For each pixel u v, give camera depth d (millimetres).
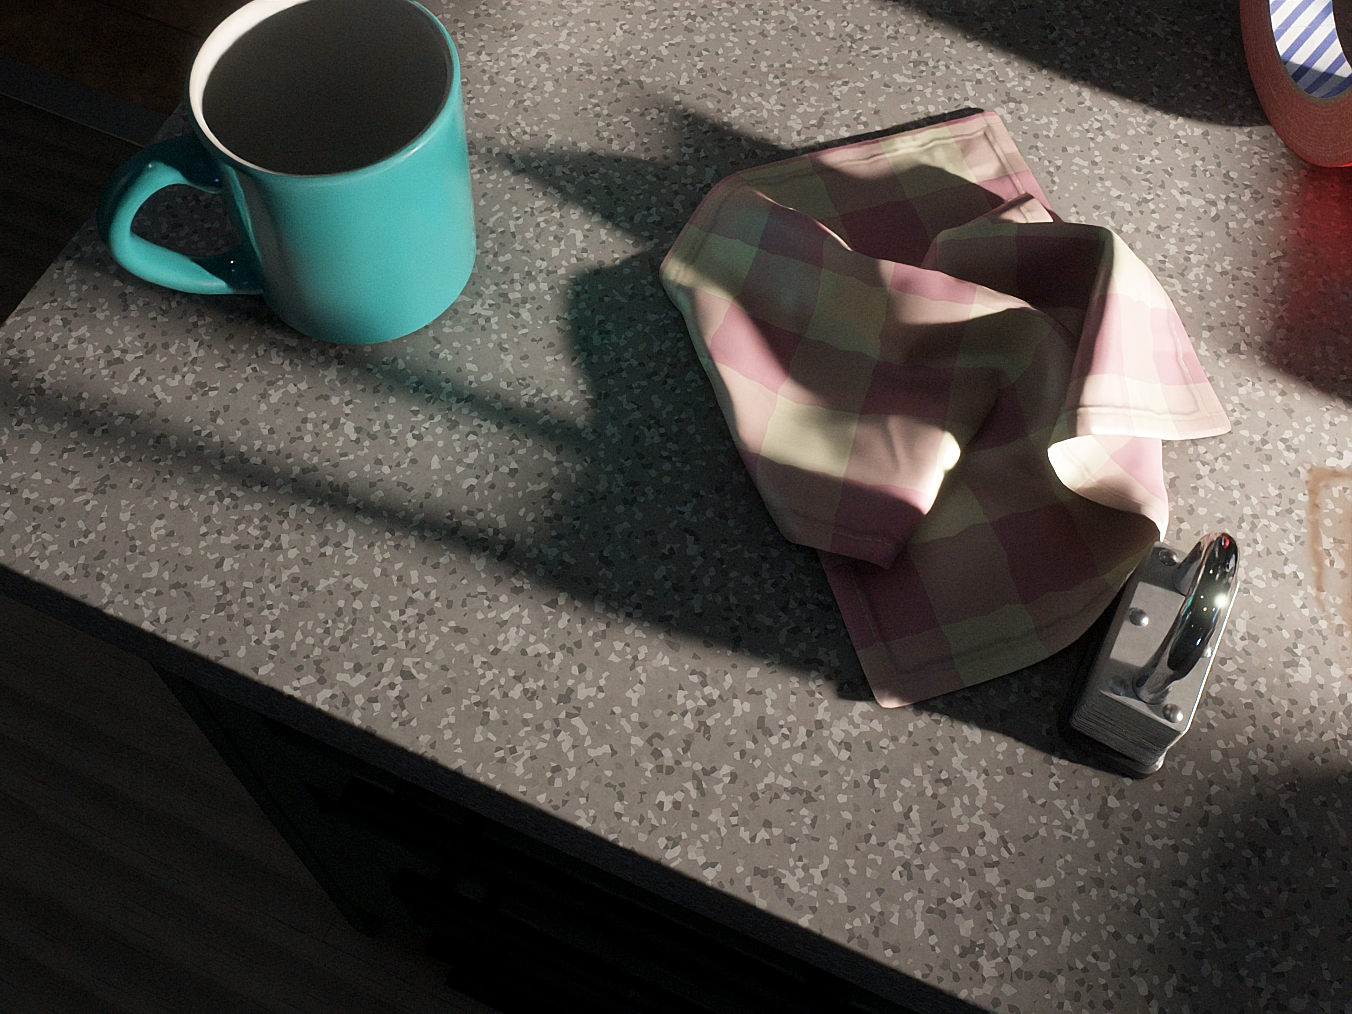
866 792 423
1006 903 408
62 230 1620
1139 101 572
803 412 485
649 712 435
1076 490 462
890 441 474
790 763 427
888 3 597
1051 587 458
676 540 465
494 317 509
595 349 503
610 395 493
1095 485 464
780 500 458
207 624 446
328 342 502
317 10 471
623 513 470
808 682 441
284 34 473
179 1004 1198
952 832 418
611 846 417
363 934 1232
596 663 442
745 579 458
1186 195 547
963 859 414
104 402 487
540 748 428
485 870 512
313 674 438
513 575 457
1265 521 474
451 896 639
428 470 476
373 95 504
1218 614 375
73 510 465
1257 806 424
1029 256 503
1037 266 505
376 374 495
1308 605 459
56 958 1215
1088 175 551
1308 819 422
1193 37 591
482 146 551
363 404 489
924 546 464
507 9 590
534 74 571
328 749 711
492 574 457
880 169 548
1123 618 414
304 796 811
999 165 551
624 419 488
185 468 474
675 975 790
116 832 1271
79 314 505
